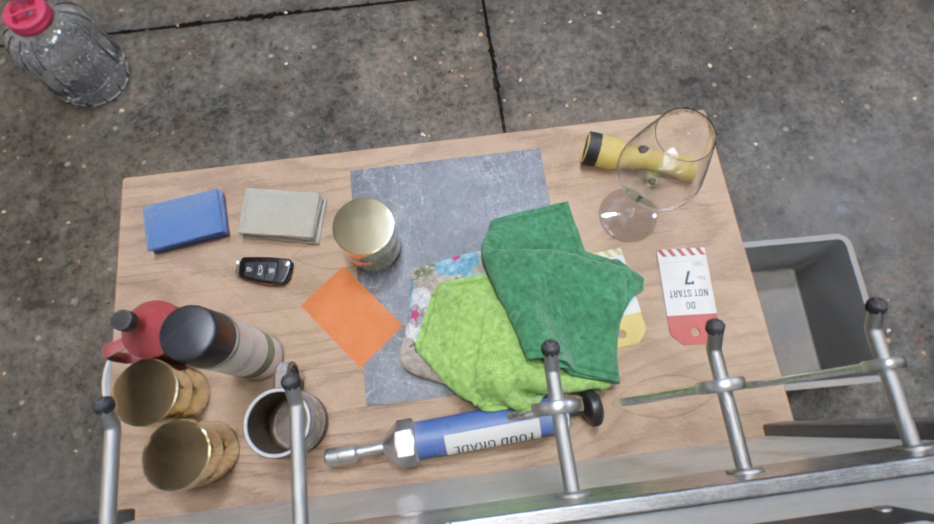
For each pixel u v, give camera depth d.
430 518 0.317
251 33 1.961
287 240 0.788
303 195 0.788
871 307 0.353
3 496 1.520
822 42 1.923
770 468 0.337
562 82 1.887
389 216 0.712
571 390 0.684
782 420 0.714
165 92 1.894
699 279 0.768
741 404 0.720
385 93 1.882
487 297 0.720
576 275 0.722
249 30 1.965
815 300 1.590
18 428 1.573
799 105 1.851
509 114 1.853
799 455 0.462
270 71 1.914
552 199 0.808
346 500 0.586
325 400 0.728
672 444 0.707
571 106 1.860
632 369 0.735
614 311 0.715
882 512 0.222
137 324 0.635
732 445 0.340
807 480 0.302
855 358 1.453
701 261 0.776
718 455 0.546
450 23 1.964
